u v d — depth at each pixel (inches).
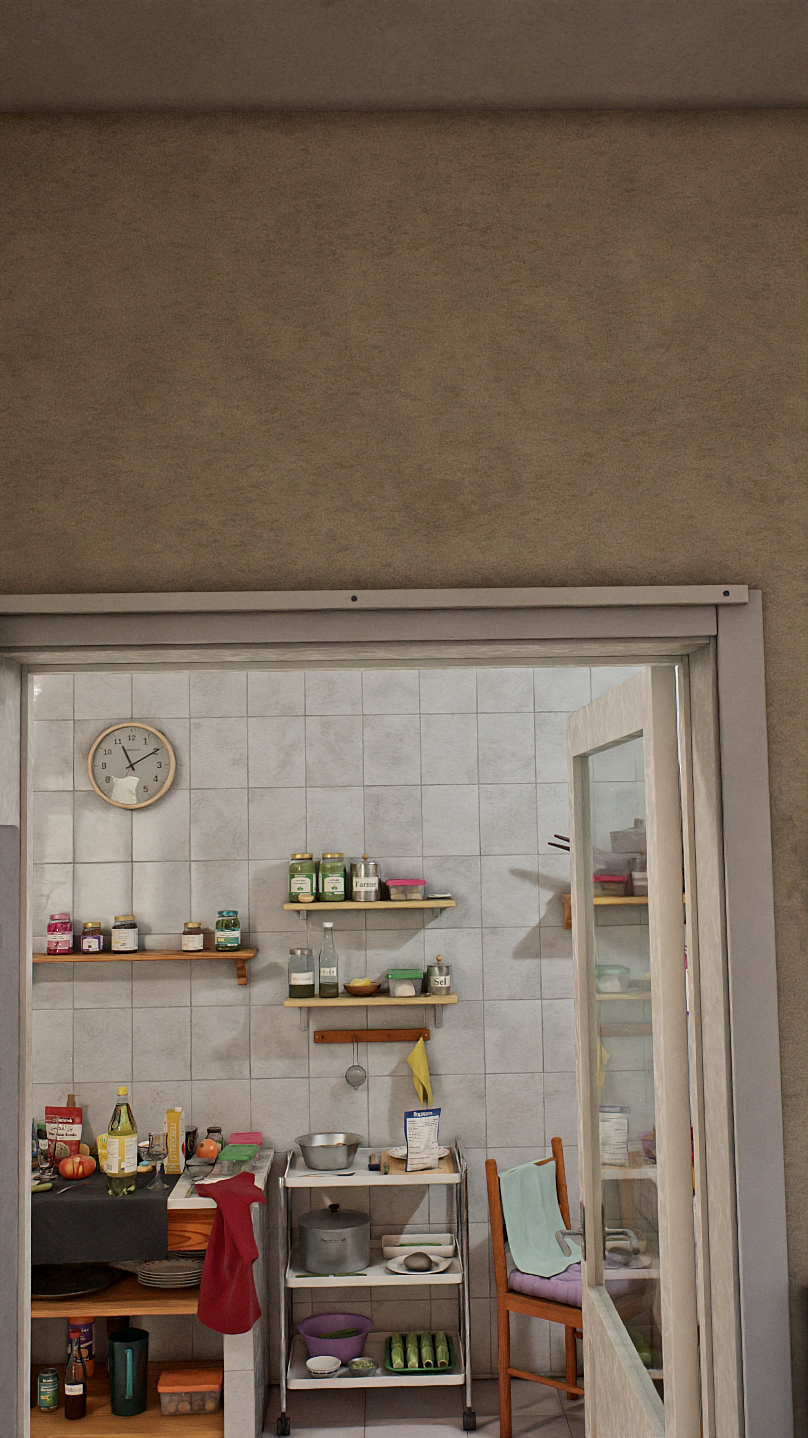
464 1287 171.43
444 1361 175.25
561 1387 162.77
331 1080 189.15
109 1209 162.35
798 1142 71.61
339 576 73.52
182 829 191.52
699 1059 76.82
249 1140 182.21
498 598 72.13
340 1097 188.98
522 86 73.49
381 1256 182.25
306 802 192.26
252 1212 164.86
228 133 75.41
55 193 74.91
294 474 73.93
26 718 77.55
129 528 73.48
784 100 75.38
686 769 78.15
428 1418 174.17
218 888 190.95
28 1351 75.51
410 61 70.92
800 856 72.84
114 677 193.06
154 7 65.92
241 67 71.20
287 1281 171.08
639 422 74.59
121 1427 164.57
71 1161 172.78
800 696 73.55
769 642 73.75
